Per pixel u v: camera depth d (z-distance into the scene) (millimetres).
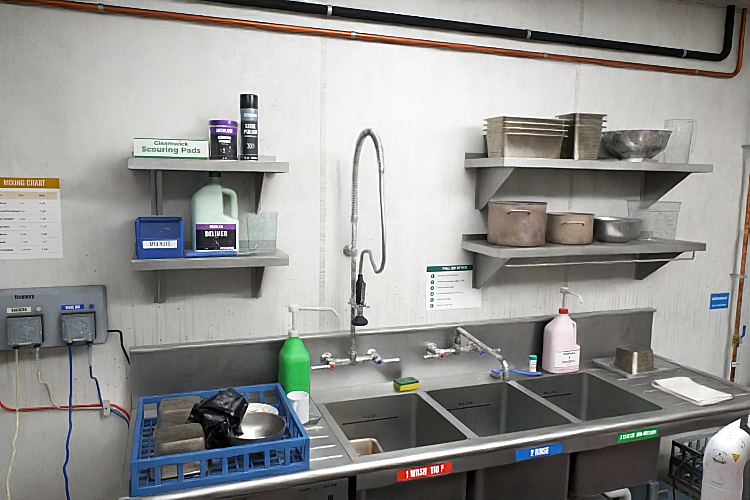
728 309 3195
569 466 2131
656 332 3032
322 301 2379
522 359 2724
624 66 2726
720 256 3125
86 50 1979
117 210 2073
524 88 2585
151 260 1890
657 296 3005
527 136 2338
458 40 2447
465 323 2578
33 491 2090
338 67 2285
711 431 3020
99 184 2043
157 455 1653
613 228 2538
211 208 2035
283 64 2211
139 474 1690
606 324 2873
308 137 2278
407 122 2413
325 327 2398
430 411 2257
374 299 2458
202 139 2143
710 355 3190
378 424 2345
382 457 1819
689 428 2221
